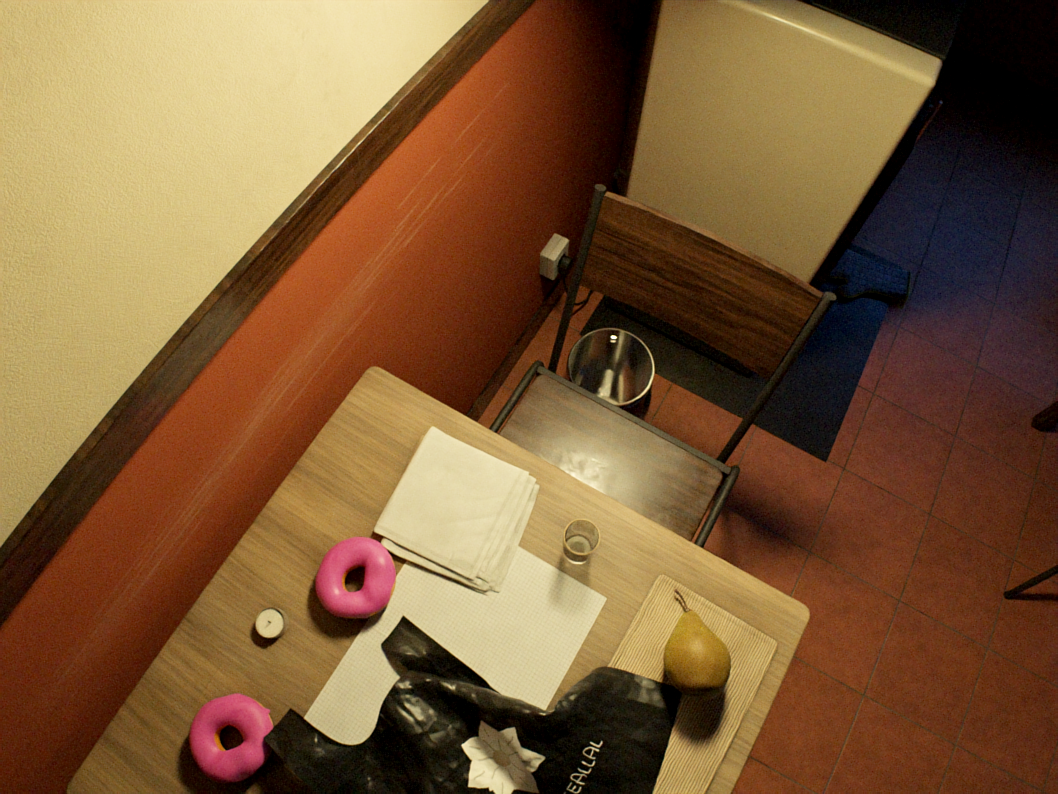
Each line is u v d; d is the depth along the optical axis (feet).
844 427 5.661
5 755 2.152
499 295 4.708
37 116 1.319
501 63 3.072
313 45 1.965
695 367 5.892
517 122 3.559
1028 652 4.856
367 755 2.486
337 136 2.296
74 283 1.623
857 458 5.545
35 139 1.342
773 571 5.174
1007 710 4.686
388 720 2.451
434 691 2.498
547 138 4.056
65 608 2.148
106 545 2.210
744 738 2.509
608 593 2.747
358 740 2.518
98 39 1.355
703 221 4.511
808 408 5.722
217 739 2.460
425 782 2.367
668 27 3.410
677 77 3.651
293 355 2.739
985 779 4.492
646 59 4.471
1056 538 5.223
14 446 1.674
